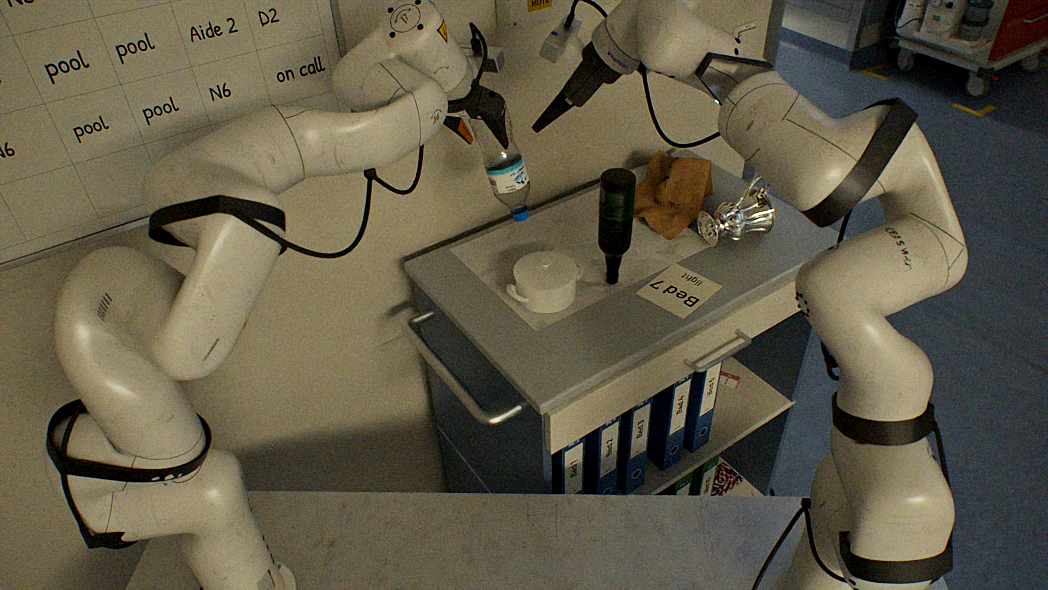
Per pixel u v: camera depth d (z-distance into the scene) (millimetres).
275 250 716
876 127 711
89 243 1142
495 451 1461
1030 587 1938
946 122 3886
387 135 804
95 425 804
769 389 1793
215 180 684
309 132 774
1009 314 2742
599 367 1217
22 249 1081
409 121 819
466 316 1323
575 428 1237
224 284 680
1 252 1067
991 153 3632
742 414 1736
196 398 1398
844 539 810
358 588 1106
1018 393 2448
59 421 816
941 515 724
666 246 1466
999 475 2206
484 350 1266
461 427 1590
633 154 1747
